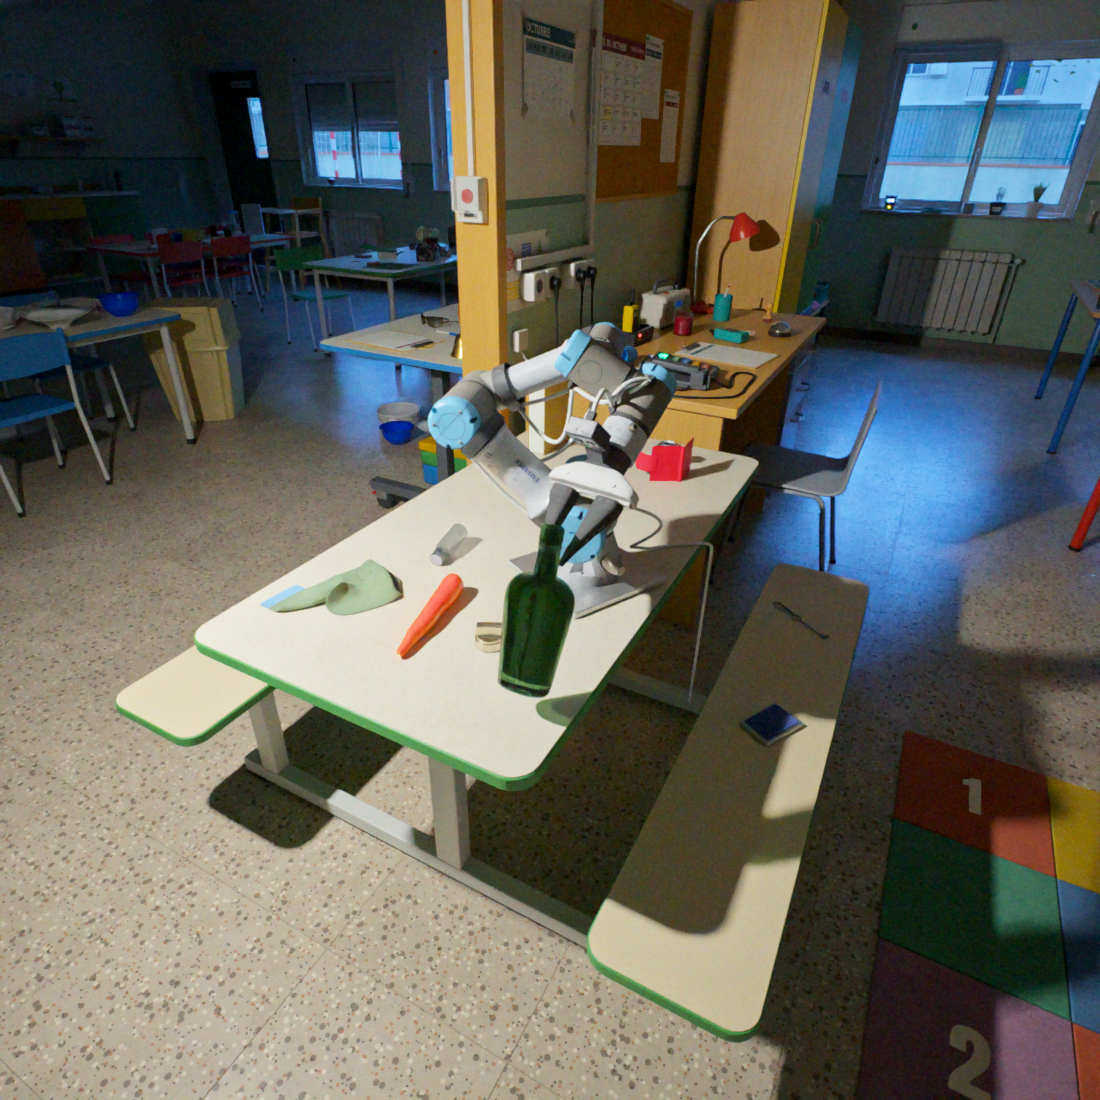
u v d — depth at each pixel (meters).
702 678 2.039
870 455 3.585
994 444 3.750
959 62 4.925
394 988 1.273
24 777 1.684
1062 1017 1.242
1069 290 5.088
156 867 1.479
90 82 7.281
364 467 3.354
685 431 1.976
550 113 1.986
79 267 7.543
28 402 2.957
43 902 1.407
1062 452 3.662
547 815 1.610
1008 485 3.280
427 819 1.595
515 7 1.741
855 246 5.606
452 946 1.342
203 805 1.620
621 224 2.590
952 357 5.380
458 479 1.633
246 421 3.892
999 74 4.851
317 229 8.066
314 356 5.129
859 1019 1.239
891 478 3.332
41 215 6.768
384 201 7.487
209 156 8.374
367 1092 1.132
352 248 7.789
